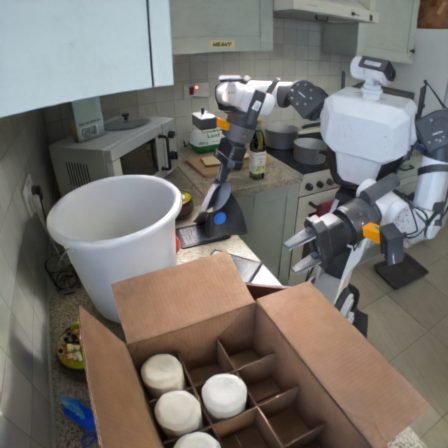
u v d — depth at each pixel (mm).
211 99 1679
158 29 225
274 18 1577
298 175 1405
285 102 970
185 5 1103
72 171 1107
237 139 836
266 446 435
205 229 1025
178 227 1051
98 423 248
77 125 1050
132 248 559
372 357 427
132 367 432
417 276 2026
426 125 682
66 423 462
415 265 2115
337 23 1607
